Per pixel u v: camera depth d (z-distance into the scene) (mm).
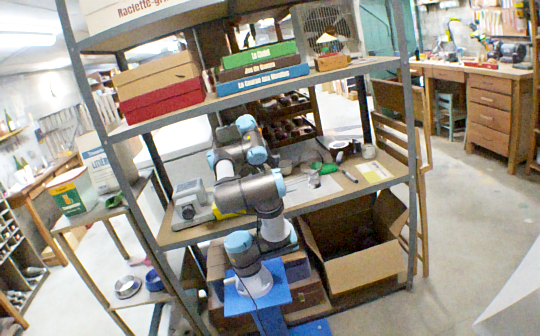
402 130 1198
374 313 1366
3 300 1492
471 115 2385
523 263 1091
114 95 5359
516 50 1960
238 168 1524
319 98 6595
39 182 2311
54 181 1046
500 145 2101
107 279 2113
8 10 1146
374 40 3544
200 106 912
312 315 1379
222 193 674
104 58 4747
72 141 3248
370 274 1293
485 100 2142
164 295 1233
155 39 1191
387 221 1454
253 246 831
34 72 3059
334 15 1112
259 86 985
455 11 2760
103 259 2407
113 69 5182
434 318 1221
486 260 1418
